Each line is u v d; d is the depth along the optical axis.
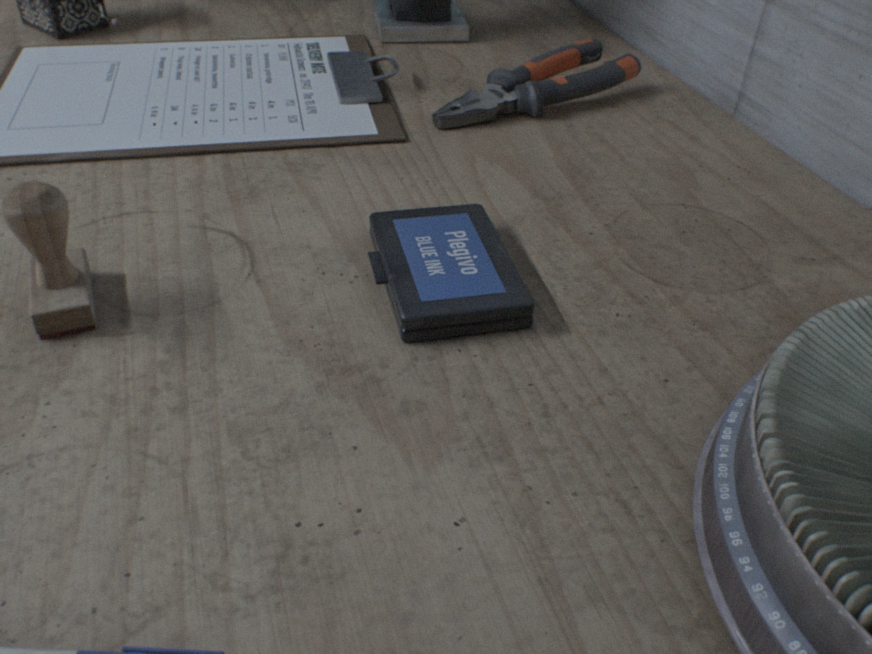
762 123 0.614
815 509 0.249
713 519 0.293
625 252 0.469
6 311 0.403
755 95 0.616
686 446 0.348
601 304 0.428
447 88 0.655
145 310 0.408
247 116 0.587
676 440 0.351
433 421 0.354
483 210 0.468
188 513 0.310
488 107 0.595
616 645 0.273
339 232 0.474
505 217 0.496
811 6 0.548
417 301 0.396
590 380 0.379
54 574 0.286
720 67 0.650
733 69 0.635
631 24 0.765
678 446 0.348
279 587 0.286
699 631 0.279
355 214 0.492
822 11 0.540
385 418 0.354
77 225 0.470
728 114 0.635
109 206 0.488
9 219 0.362
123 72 0.644
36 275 0.394
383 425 0.351
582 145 0.580
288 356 0.385
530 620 0.279
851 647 0.230
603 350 0.397
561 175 0.542
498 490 0.325
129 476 0.323
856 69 0.521
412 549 0.301
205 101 0.606
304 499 0.317
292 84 0.638
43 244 0.374
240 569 0.291
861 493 0.265
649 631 0.278
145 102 0.600
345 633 0.273
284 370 0.377
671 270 0.456
